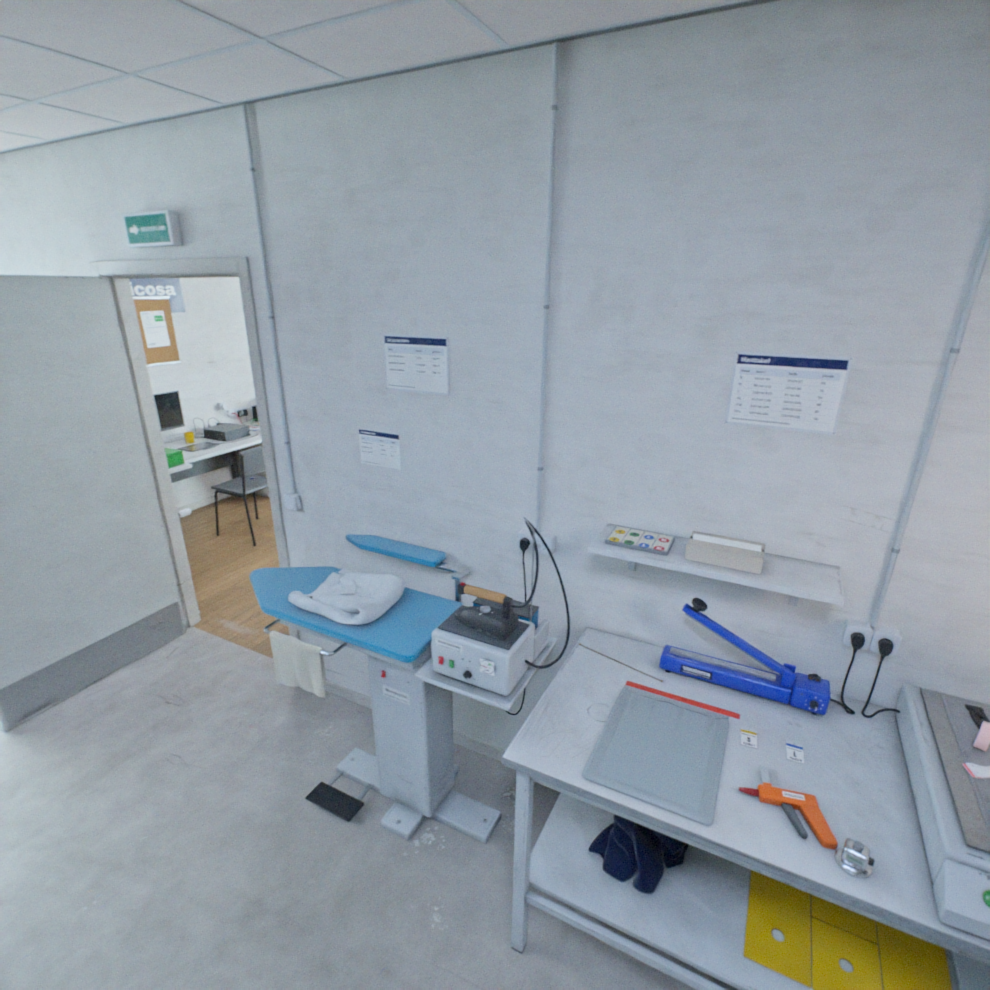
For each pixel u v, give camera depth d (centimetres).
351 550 264.9
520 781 159.8
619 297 173.6
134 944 188.4
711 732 164.3
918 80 128.2
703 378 170.1
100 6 137.5
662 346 172.5
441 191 188.6
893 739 162.0
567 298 181.0
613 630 213.3
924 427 148.8
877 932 164.7
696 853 188.0
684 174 155.1
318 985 177.7
